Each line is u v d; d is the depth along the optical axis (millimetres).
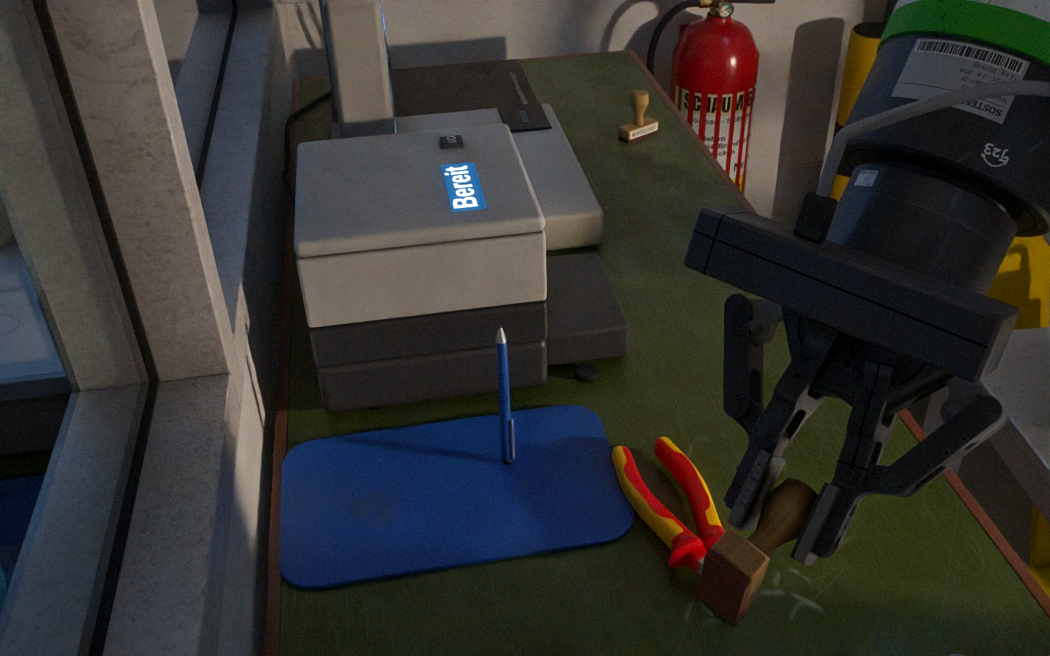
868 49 1839
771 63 2002
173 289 683
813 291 384
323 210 837
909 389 430
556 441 862
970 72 405
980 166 401
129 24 581
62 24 575
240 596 694
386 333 854
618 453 821
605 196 1240
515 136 1273
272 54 1340
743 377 465
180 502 620
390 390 889
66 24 575
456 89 1507
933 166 417
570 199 1130
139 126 616
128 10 577
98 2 571
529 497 808
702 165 1304
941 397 1139
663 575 743
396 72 1571
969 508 792
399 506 803
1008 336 367
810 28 1974
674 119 1428
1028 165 403
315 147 940
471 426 881
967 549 757
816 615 710
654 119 1429
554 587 737
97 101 603
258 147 1059
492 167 896
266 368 960
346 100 991
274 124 1314
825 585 732
